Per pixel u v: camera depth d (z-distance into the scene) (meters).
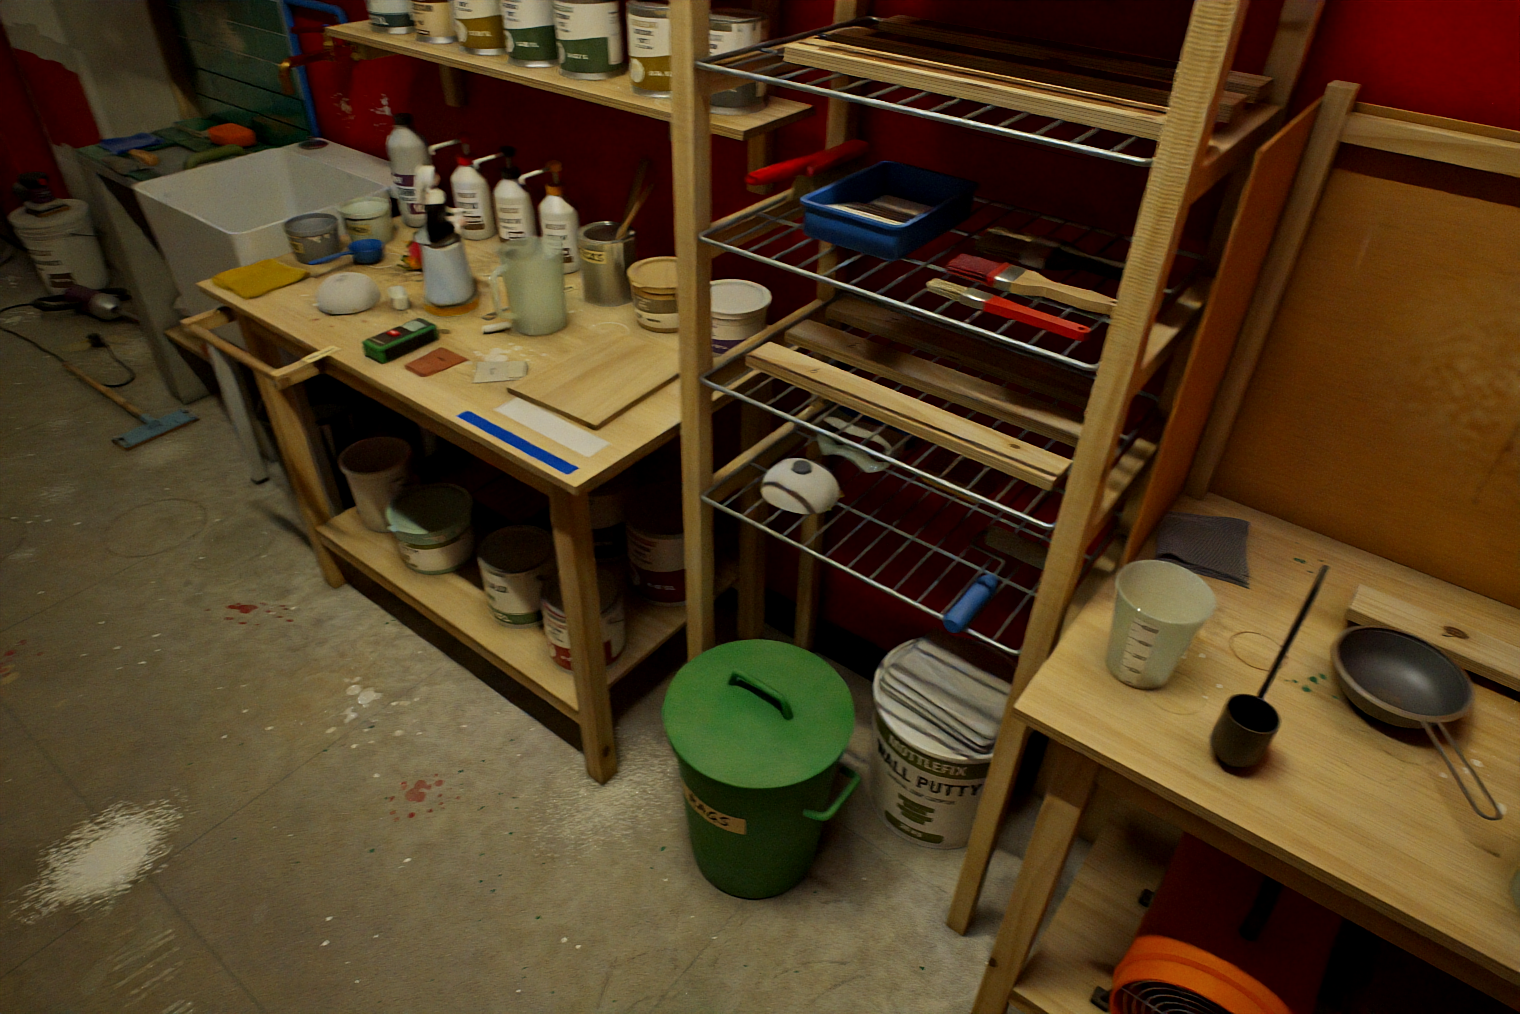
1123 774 1.031
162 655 2.187
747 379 1.661
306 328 1.773
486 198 2.081
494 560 1.944
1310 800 0.992
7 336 3.383
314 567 2.441
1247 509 1.394
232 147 2.421
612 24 1.580
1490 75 1.024
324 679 2.142
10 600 2.316
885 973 1.644
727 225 1.328
